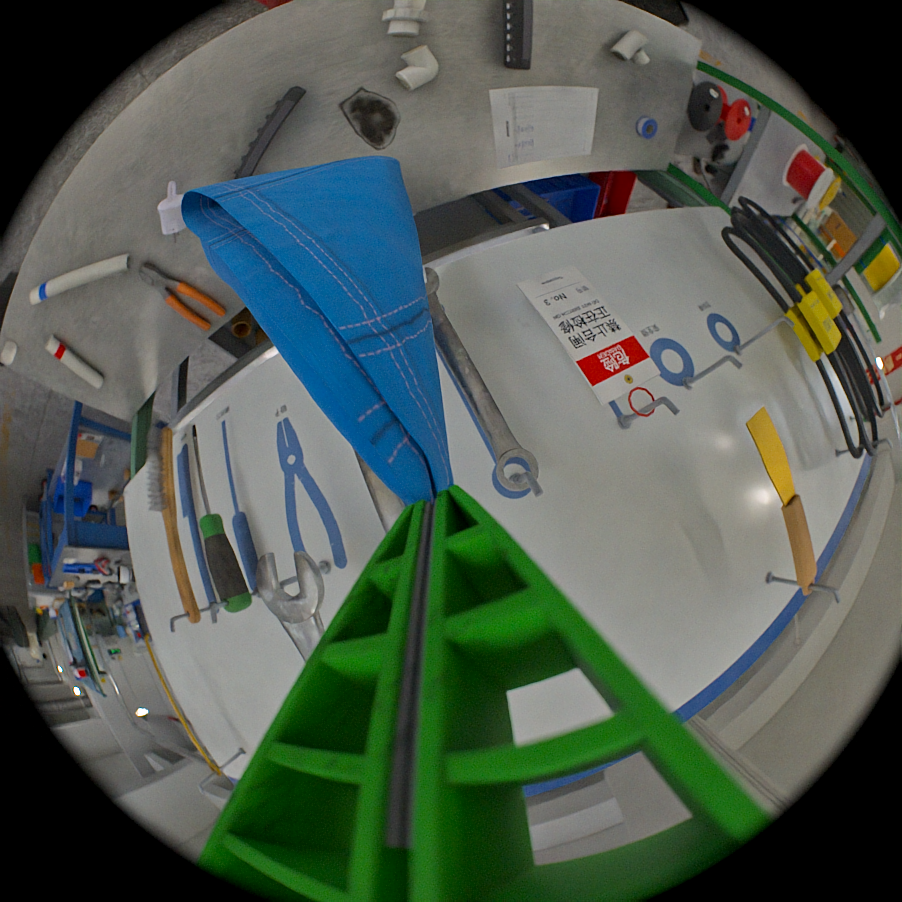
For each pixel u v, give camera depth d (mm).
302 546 255
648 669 182
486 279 305
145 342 297
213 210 81
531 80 189
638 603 203
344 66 123
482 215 646
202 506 284
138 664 2324
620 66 140
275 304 66
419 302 97
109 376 278
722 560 196
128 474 1103
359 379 68
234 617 243
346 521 256
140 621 2016
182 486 297
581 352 221
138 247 175
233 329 870
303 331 66
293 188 84
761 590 175
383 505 213
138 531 295
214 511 279
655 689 174
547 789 152
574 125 273
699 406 237
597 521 228
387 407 70
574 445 247
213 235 71
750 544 192
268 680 220
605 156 342
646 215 313
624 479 233
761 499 201
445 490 59
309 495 267
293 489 271
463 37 114
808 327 176
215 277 303
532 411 259
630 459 236
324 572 240
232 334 954
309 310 69
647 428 240
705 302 264
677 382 246
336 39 81
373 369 70
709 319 258
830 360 169
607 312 227
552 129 280
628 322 270
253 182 77
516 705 193
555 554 226
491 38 117
